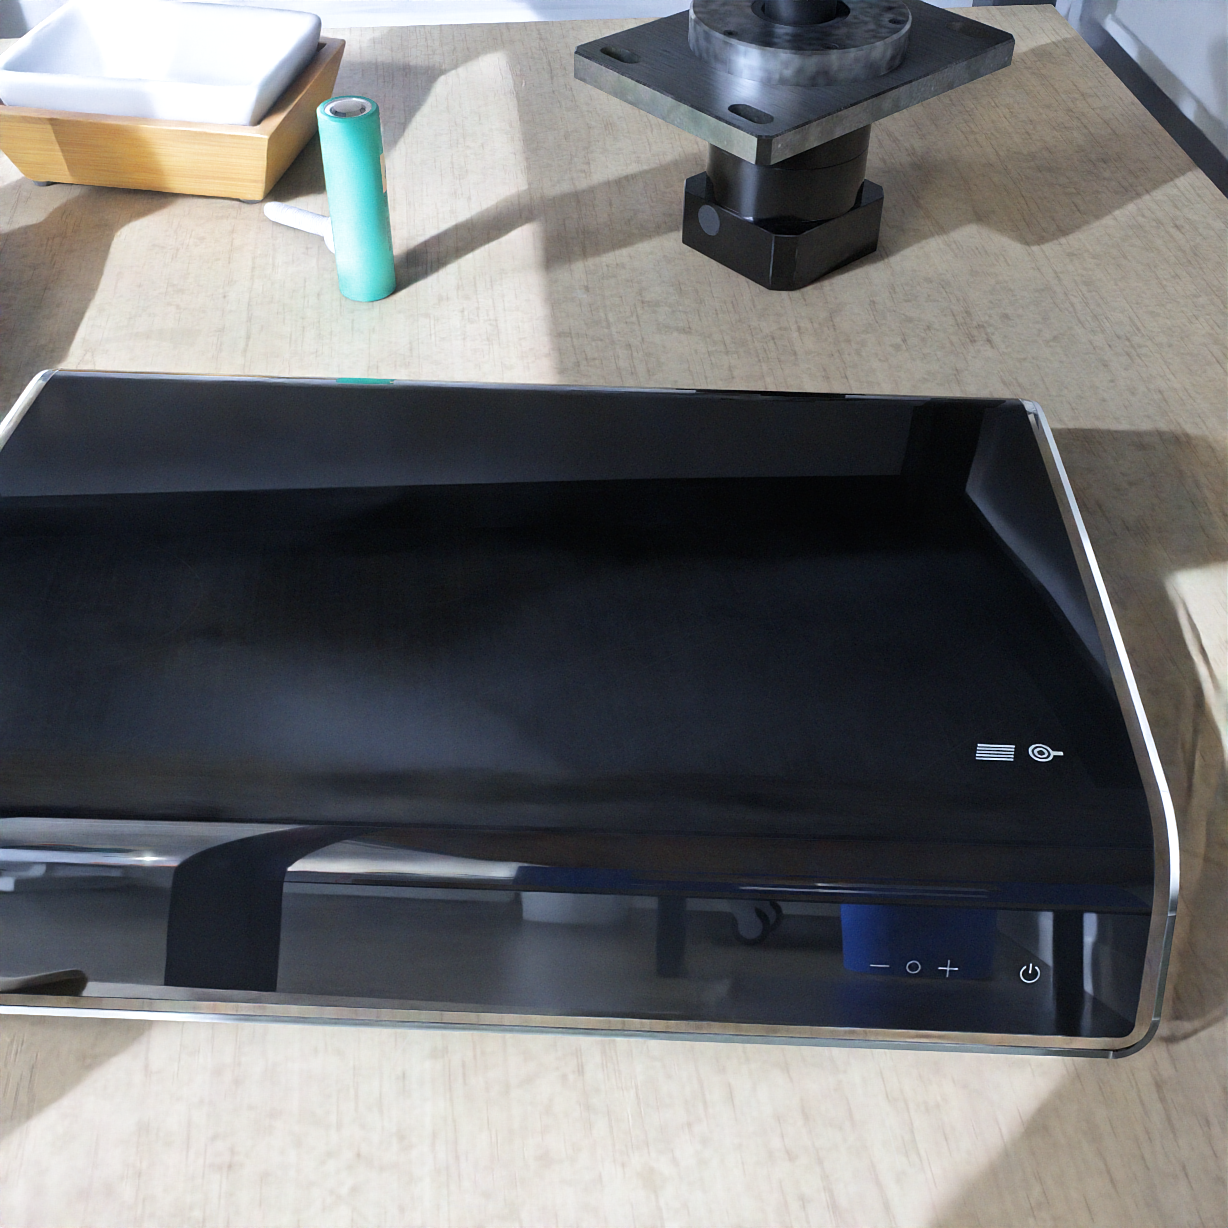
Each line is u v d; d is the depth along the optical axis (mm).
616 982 310
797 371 520
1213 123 714
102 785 309
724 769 312
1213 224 603
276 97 595
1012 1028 311
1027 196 620
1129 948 304
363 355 524
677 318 545
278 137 588
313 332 535
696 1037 314
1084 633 344
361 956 311
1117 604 431
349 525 372
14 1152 303
